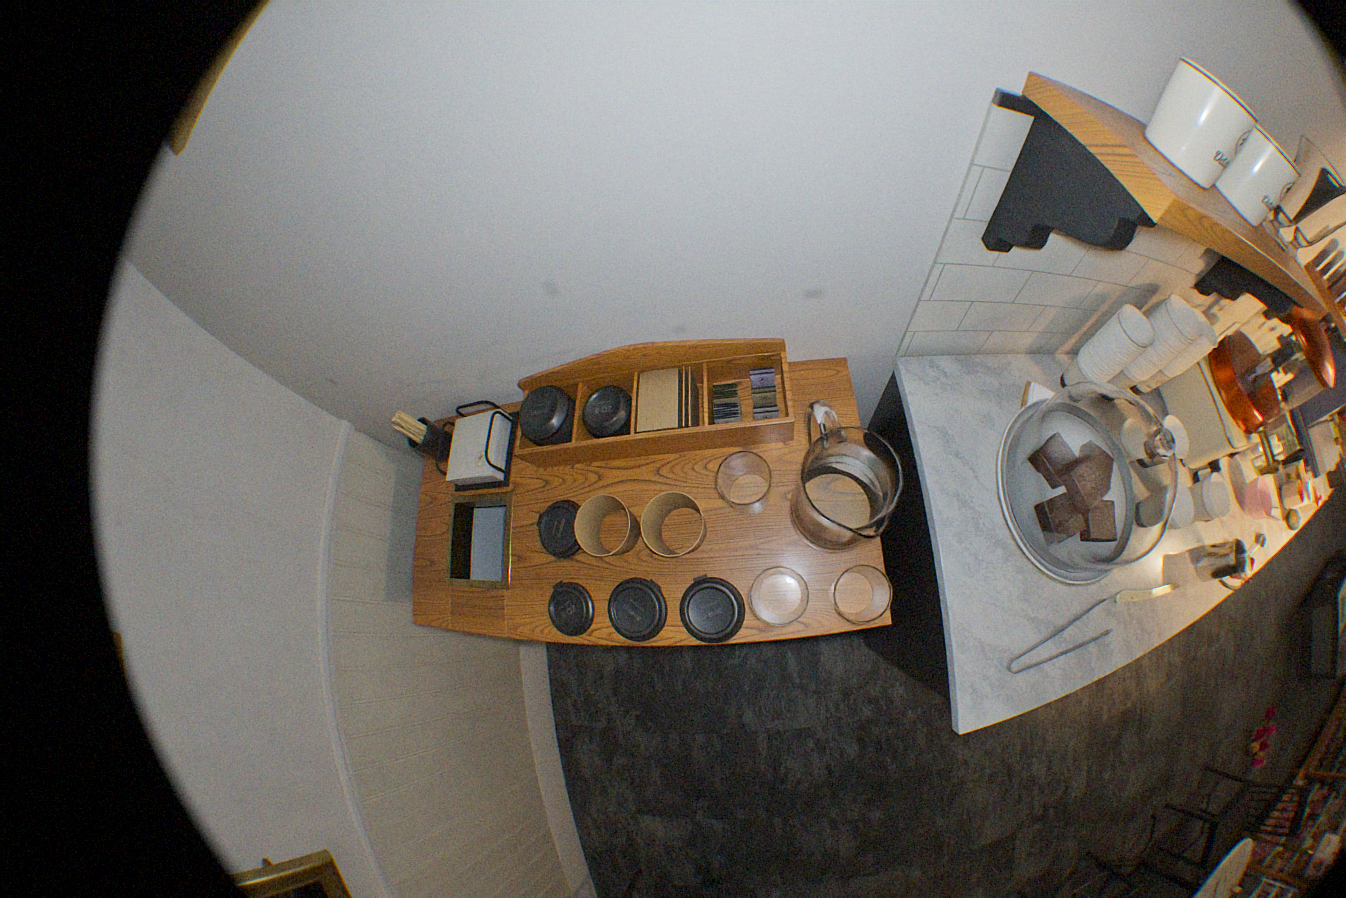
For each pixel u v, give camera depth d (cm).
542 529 54.6
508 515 56.7
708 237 38.7
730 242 39.8
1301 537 118.5
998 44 16.6
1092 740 107.0
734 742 119.5
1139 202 14.6
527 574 53.5
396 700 53.6
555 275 39.3
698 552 54.7
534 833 79.1
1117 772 97.5
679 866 97.6
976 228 37.5
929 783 109.9
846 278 47.1
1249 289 27.1
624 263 40.2
